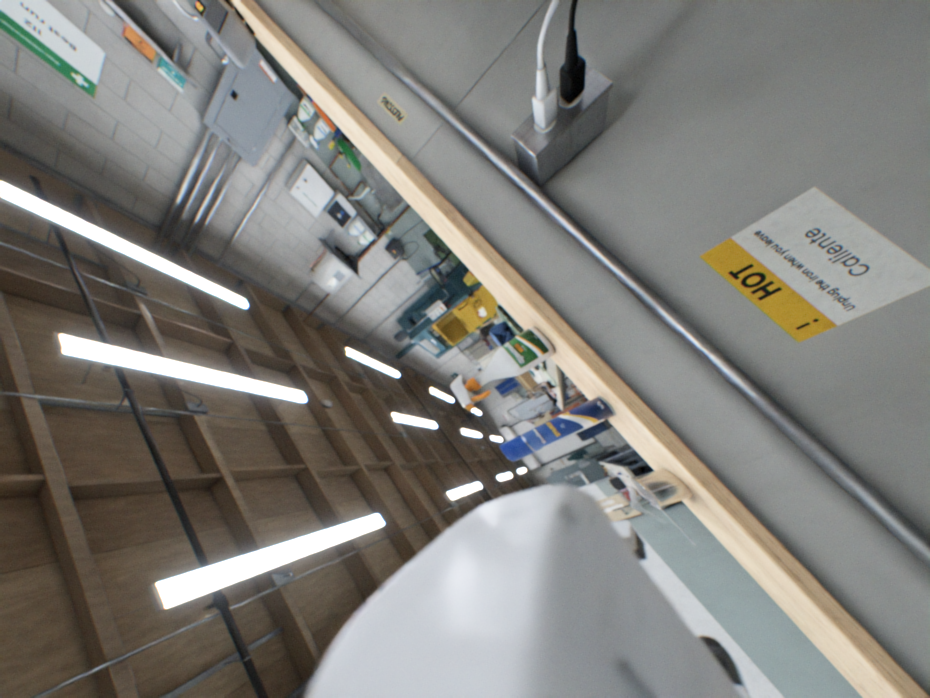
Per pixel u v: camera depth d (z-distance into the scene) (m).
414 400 6.096
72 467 1.351
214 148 2.368
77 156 2.152
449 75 0.418
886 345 0.258
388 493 3.214
